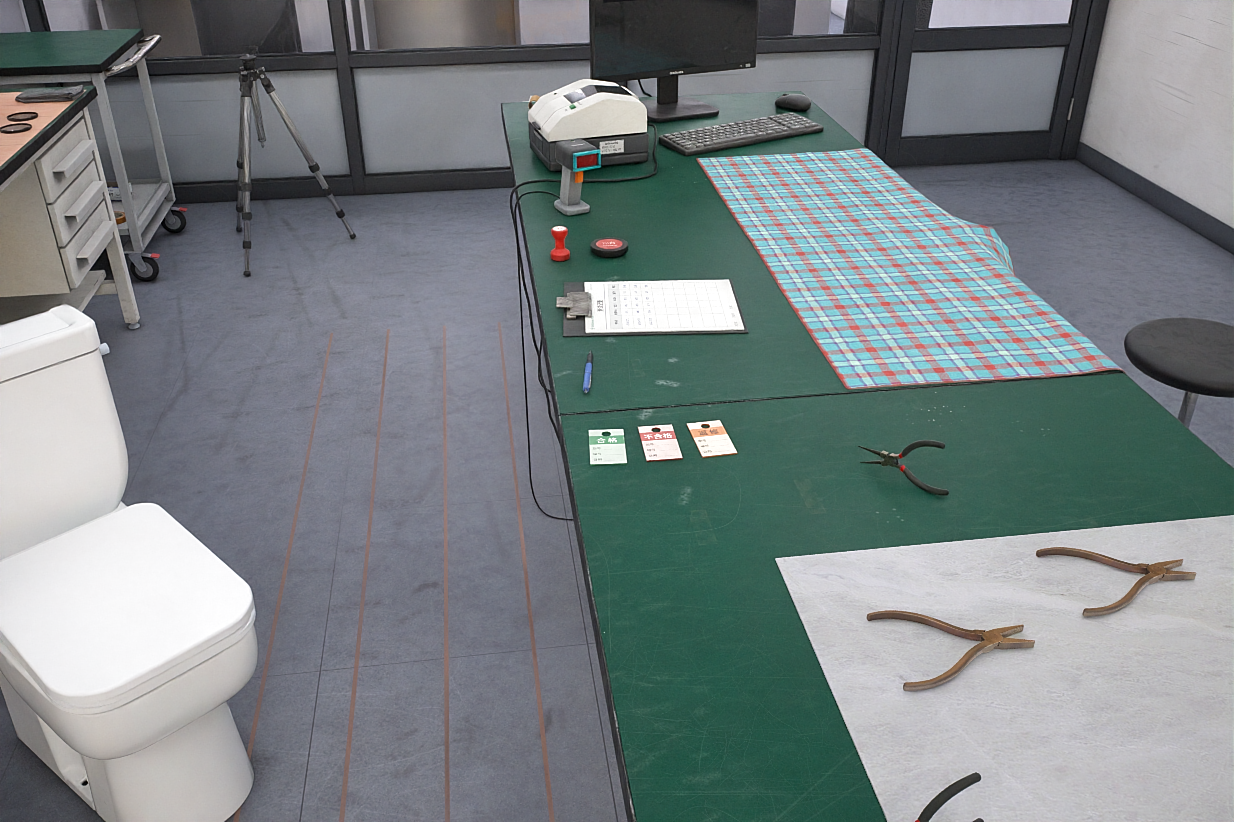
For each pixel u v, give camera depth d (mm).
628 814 1017
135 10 5652
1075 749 1046
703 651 1170
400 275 4065
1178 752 1043
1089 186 4910
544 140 2571
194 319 3742
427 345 3563
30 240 3054
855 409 1615
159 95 4549
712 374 1711
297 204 4747
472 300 3868
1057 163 5203
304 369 3422
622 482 1450
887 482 1448
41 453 1931
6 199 2989
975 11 6171
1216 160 4272
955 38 4876
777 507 1399
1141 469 1472
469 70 4677
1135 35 4725
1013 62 4988
